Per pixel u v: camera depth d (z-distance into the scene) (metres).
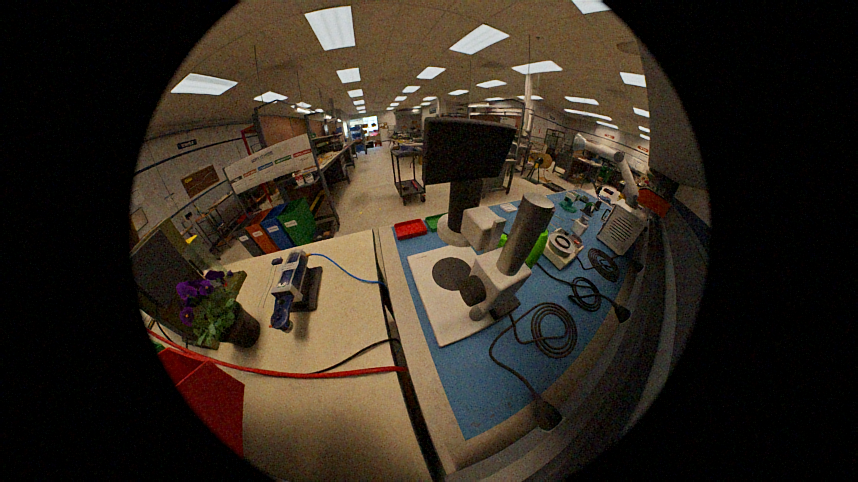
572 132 5.723
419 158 4.532
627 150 3.045
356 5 0.589
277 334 0.245
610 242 0.400
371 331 0.287
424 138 0.167
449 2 0.647
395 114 11.565
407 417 0.150
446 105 8.256
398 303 0.345
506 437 0.097
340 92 4.046
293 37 0.744
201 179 1.383
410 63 2.582
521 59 1.722
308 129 2.523
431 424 0.139
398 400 0.176
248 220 1.493
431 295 0.334
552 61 1.351
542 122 5.410
